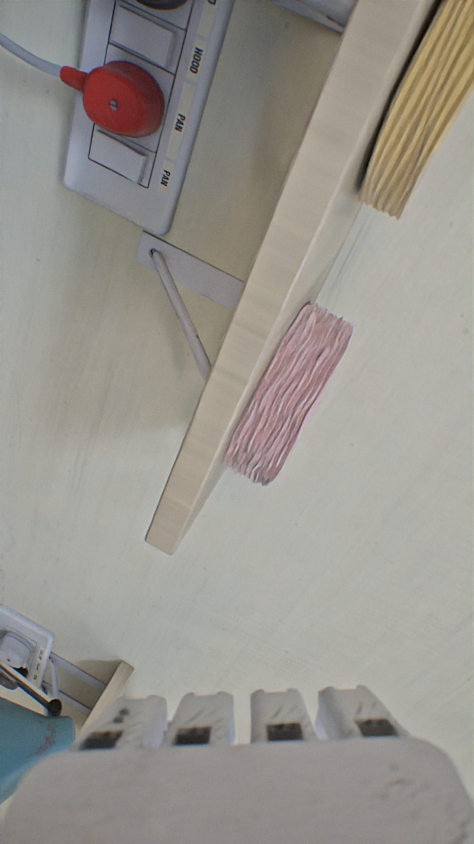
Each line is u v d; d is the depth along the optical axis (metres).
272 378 0.297
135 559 0.630
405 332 0.392
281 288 0.231
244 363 0.256
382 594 0.527
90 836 0.093
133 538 0.613
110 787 0.102
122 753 0.110
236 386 0.264
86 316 0.481
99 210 0.426
